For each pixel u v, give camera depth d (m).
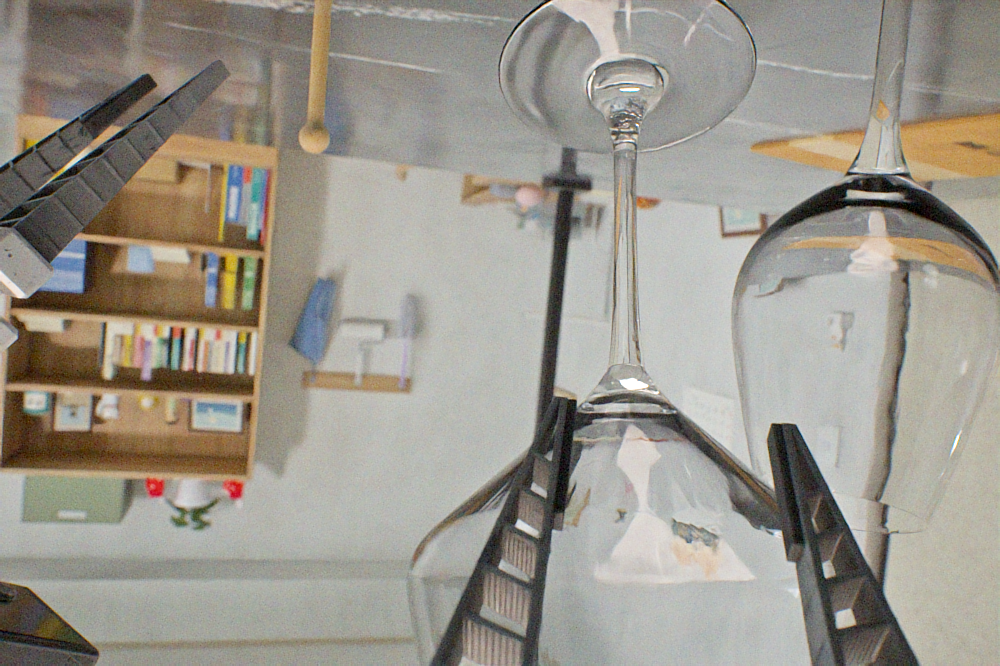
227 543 3.114
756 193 1.115
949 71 0.507
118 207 2.925
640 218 2.551
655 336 2.385
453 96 0.707
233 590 2.937
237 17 0.538
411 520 3.295
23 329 2.779
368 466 3.234
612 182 1.144
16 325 2.700
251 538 3.136
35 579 2.775
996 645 1.247
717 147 0.820
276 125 0.943
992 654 1.252
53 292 2.890
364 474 3.232
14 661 0.246
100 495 2.729
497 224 3.303
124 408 2.977
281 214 3.082
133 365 2.789
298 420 3.151
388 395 3.236
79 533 2.975
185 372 3.023
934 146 0.701
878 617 0.131
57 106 0.958
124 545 3.018
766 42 0.486
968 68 0.498
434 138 0.927
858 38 0.464
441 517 3.327
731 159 0.879
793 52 0.500
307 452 3.169
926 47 0.468
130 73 0.741
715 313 2.070
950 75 0.515
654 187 1.153
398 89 0.701
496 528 0.141
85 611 2.812
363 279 3.179
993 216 1.315
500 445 3.371
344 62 0.628
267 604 2.971
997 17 0.413
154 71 0.723
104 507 2.734
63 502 2.700
